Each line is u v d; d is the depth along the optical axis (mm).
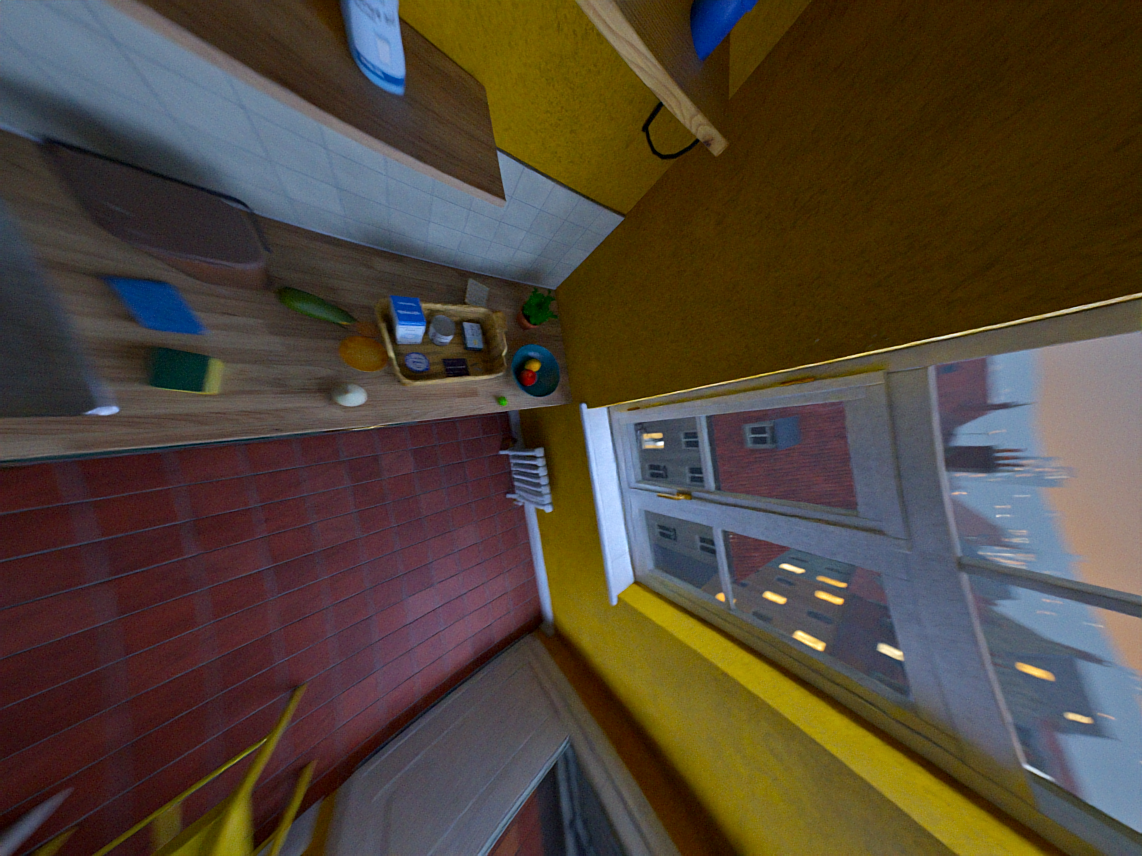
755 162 670
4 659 1138
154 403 700
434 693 1775
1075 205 442
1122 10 430
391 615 1651
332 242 882
